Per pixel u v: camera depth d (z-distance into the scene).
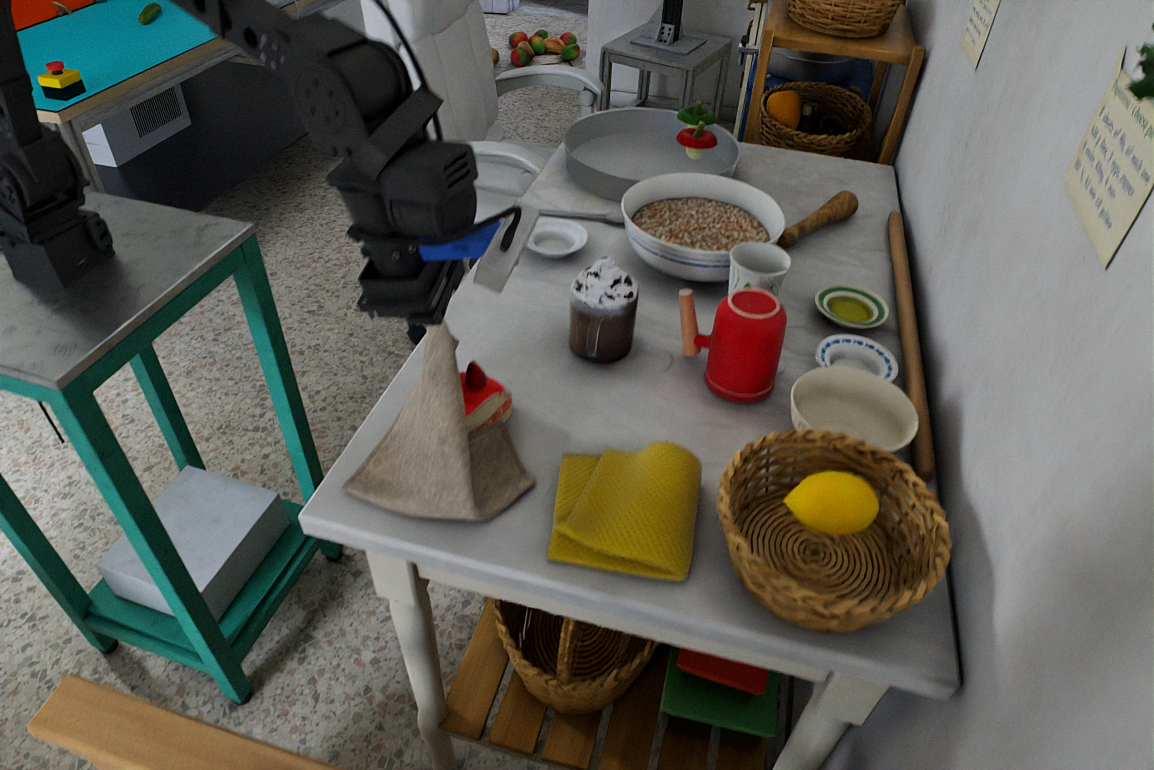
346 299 2.377
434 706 1.089
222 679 1.307
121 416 1.941
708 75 3.517
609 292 0.878
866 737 0.882
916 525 0.707
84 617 1.352
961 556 0.714
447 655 1.480
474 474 0.790
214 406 1.985
